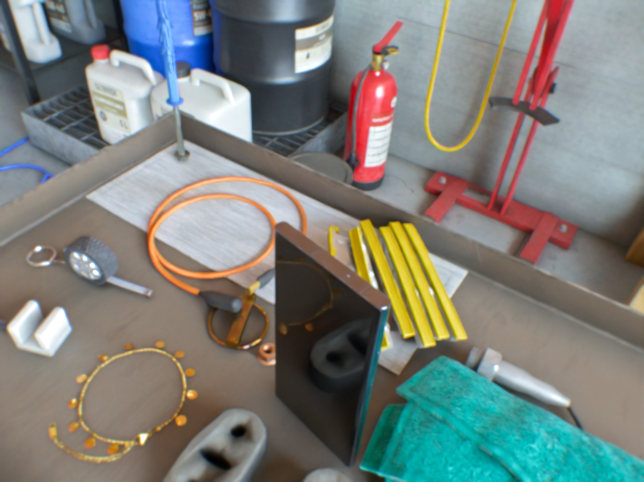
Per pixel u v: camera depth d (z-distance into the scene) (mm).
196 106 1419
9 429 369
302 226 534
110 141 1736
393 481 343
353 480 355
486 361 403
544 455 337
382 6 1750
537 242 1682
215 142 611
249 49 1633
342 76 1988
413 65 1803
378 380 412
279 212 548
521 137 1728
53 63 2108
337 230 501
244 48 1637
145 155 608
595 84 1519
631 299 1210
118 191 560
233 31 1620
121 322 440
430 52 1744
